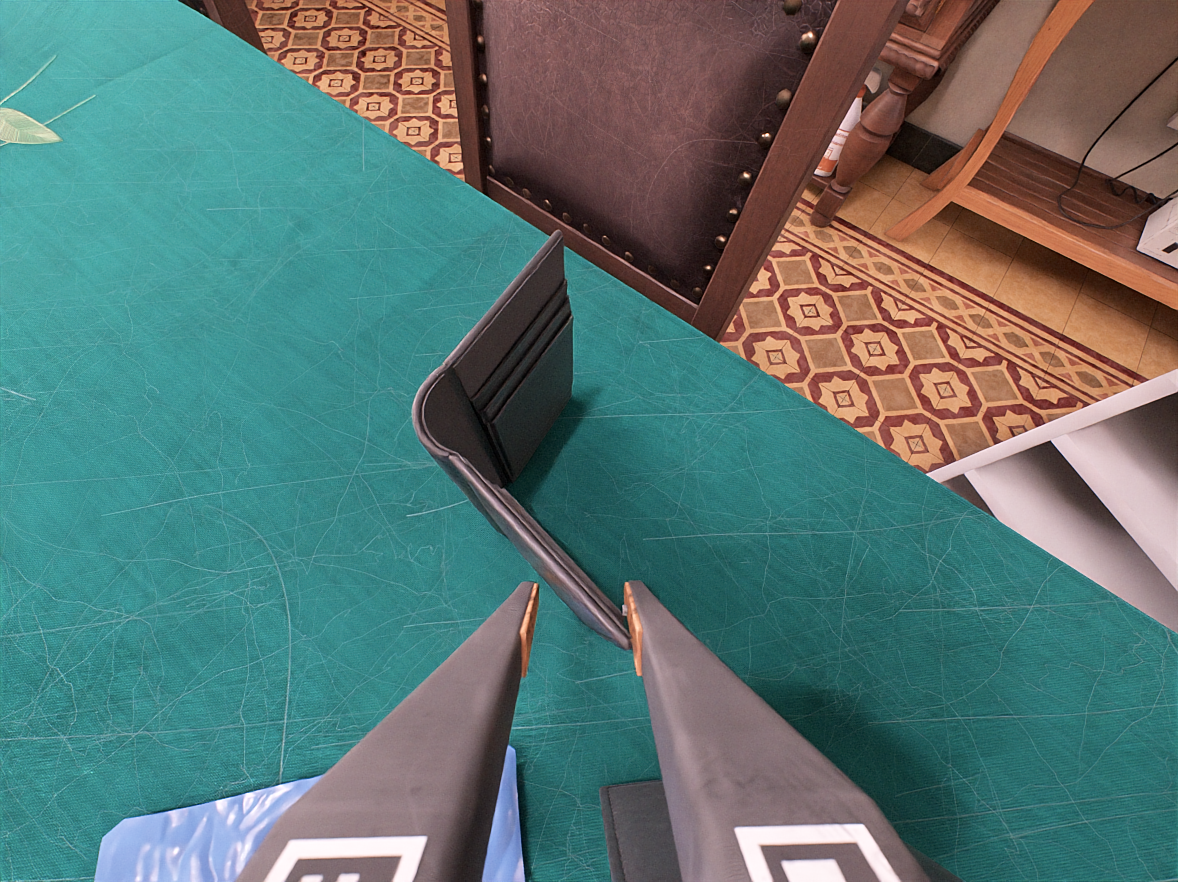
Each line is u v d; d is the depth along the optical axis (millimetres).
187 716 177
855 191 1422
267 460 220
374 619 194
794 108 315
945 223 1379
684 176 387
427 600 198
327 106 330
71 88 328
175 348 244
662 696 74
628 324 261
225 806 159
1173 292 1042
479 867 56
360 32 1668
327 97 333
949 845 170
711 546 212
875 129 1068
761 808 51
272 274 267
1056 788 179
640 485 223
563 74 392
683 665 81
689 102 345
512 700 83
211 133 314
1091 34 1078
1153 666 198
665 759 69
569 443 230
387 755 59
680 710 68
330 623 192
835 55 284
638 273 513
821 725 184
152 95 328
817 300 1236
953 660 196
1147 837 173
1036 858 170
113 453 219
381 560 204
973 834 172
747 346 1164
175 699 179
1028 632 202
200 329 249
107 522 206
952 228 1372
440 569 203
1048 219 1116
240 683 182
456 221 289
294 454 222
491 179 563
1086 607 207
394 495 216
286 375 240
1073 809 176
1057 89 1174
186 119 319
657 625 97
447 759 58
